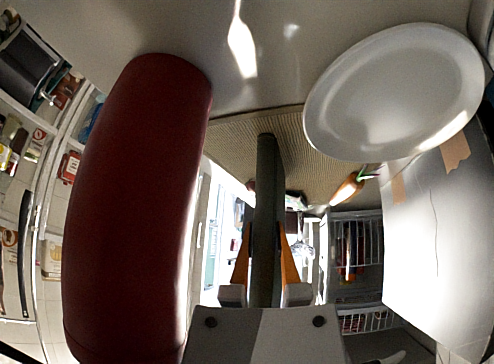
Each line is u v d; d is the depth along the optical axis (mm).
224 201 3919
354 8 62
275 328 68
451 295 81
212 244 3902
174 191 85
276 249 158
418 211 185
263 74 116
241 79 121
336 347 54
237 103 146
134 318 52
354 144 168
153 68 91
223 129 178
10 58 148
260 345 61
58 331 320
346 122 140
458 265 86
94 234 57
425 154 169
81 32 68
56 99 475
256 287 129
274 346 60
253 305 124
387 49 70
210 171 299
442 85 76
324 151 166
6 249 199
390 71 84
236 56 103
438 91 82
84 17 59
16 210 332
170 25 80
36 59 243
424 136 131
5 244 200
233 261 3881
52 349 225
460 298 66
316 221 740
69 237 55
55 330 308
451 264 98
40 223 326
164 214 78
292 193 382
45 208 353
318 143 157
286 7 70
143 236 68
